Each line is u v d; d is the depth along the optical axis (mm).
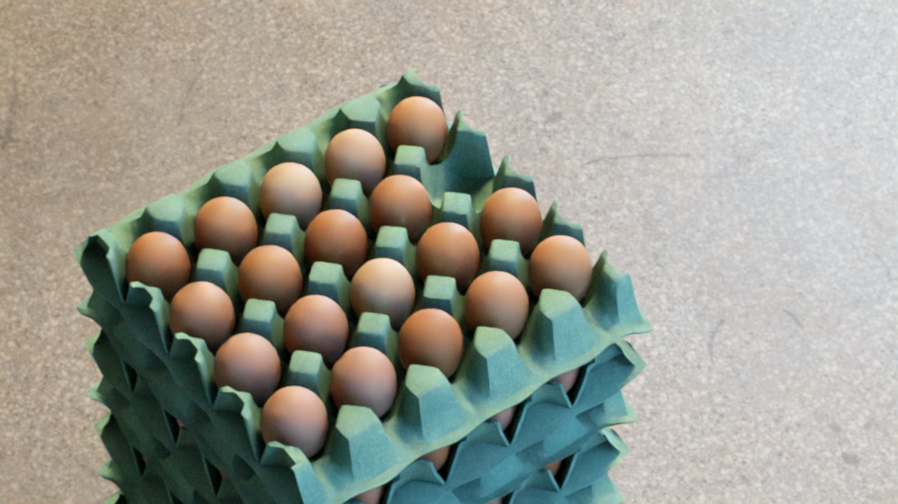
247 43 3432
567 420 1719
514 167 3281
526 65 3408
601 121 3338
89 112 3342
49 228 3204
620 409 1780
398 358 1681
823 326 3107
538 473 1781
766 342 3089
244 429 1639
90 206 3230
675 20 3469
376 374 1621
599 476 1816
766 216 3228
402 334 1654
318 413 1606
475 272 1712
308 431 1601
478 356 1646
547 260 1688
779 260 3178
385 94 1835
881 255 3185
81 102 3354
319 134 1811
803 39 3445
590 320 1695
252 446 1619
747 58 3420
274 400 1606
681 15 3475
